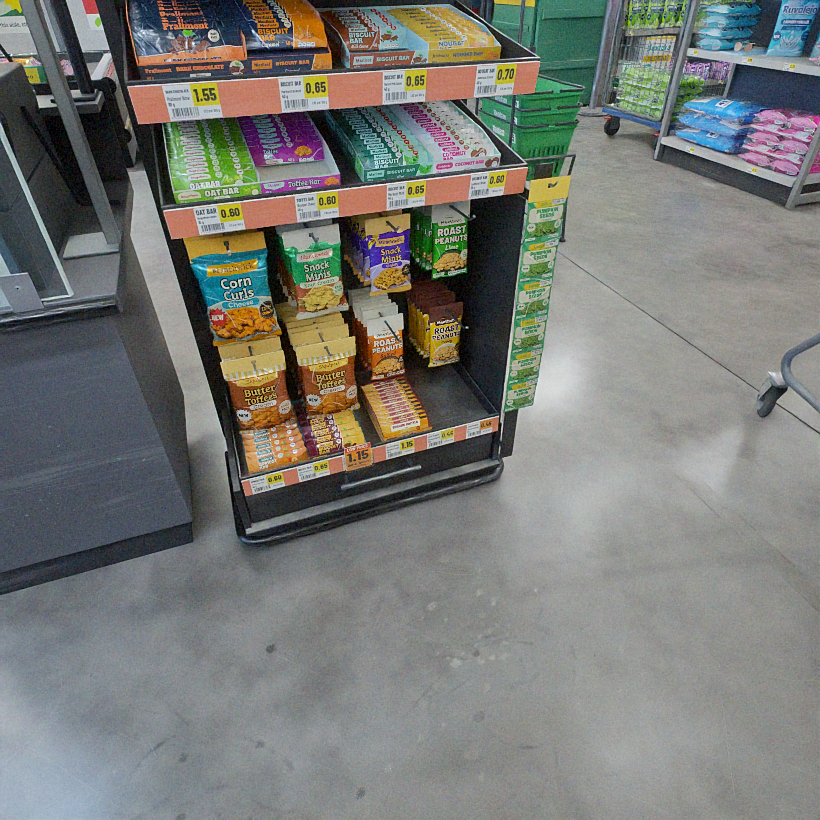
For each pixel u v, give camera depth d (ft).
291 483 3.986
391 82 2.679
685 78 12.375
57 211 3.285
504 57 3.153
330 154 3.158
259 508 4.145
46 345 2.968
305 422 4.287
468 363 4.775
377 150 3.204
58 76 2.668
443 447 4.465
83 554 3.968
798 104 10.923
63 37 3.472
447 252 3.844
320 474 4.035
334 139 3.566
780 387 5.029
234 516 4.336
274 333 3.683
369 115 3.565
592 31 16.132
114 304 2.742
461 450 4.564
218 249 3.226
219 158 3.055
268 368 3.720
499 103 7.930
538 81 8.530
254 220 2.840
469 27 3.175
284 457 3.996
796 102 10.950
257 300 3.421
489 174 3.130
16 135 2.855
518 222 3.474
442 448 4.468
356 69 2.599
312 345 3.732
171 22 2.614
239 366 3.633
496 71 2.818
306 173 3.208
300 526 4.237
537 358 3.952
